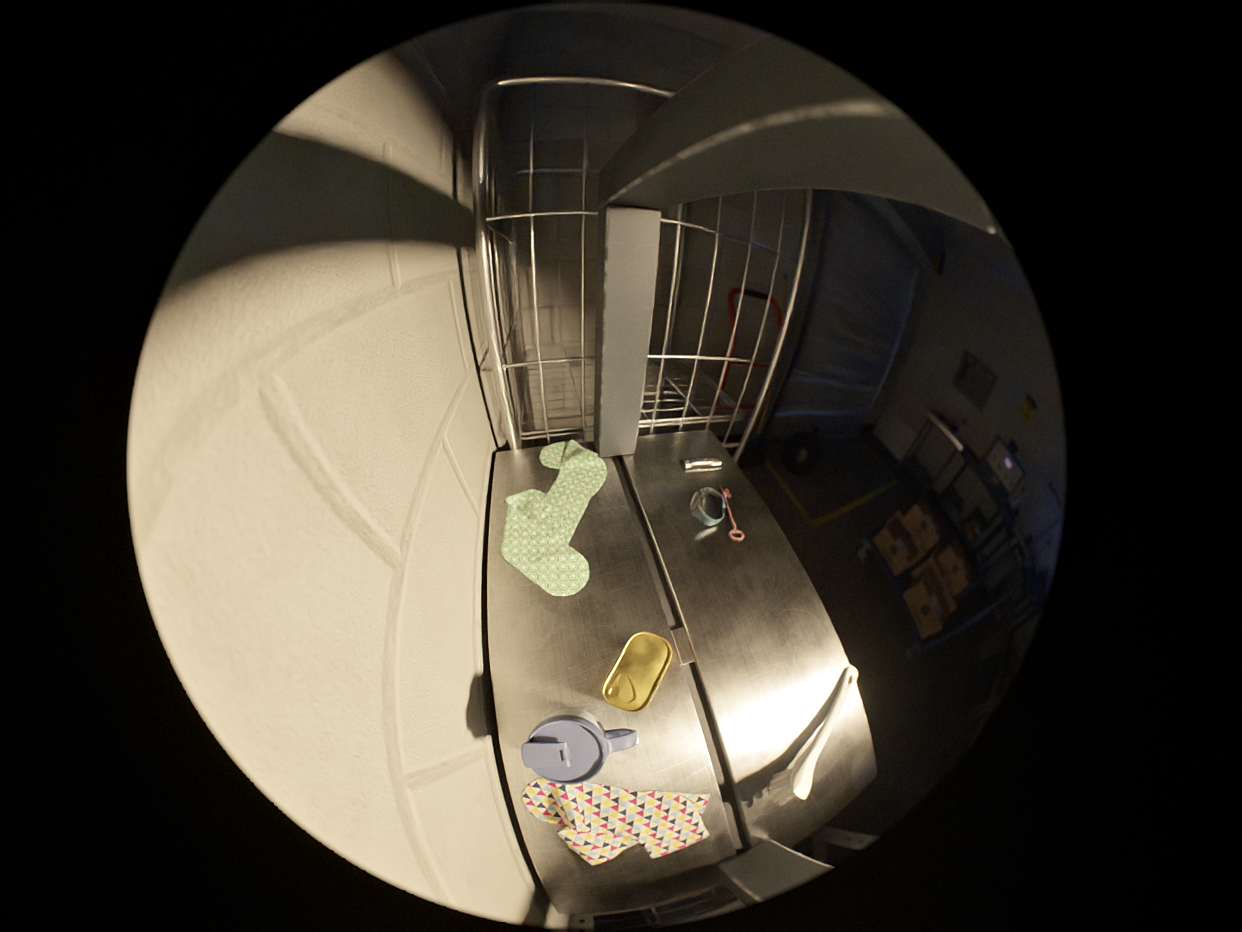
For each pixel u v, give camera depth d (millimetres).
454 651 242
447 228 289
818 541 1290
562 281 994
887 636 716
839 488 1619
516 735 223
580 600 386
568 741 169
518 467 598
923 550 742
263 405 61
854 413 1955
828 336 1310
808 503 1519
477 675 275
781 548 444
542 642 333
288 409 82
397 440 220
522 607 372
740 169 91
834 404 1794
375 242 131
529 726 236
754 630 334
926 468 1550
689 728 232
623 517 506
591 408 1507
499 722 235
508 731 226
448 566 298
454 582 304
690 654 319
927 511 790
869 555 1052
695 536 474
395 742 81
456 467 389
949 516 990
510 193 583
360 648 105
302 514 90
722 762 186
